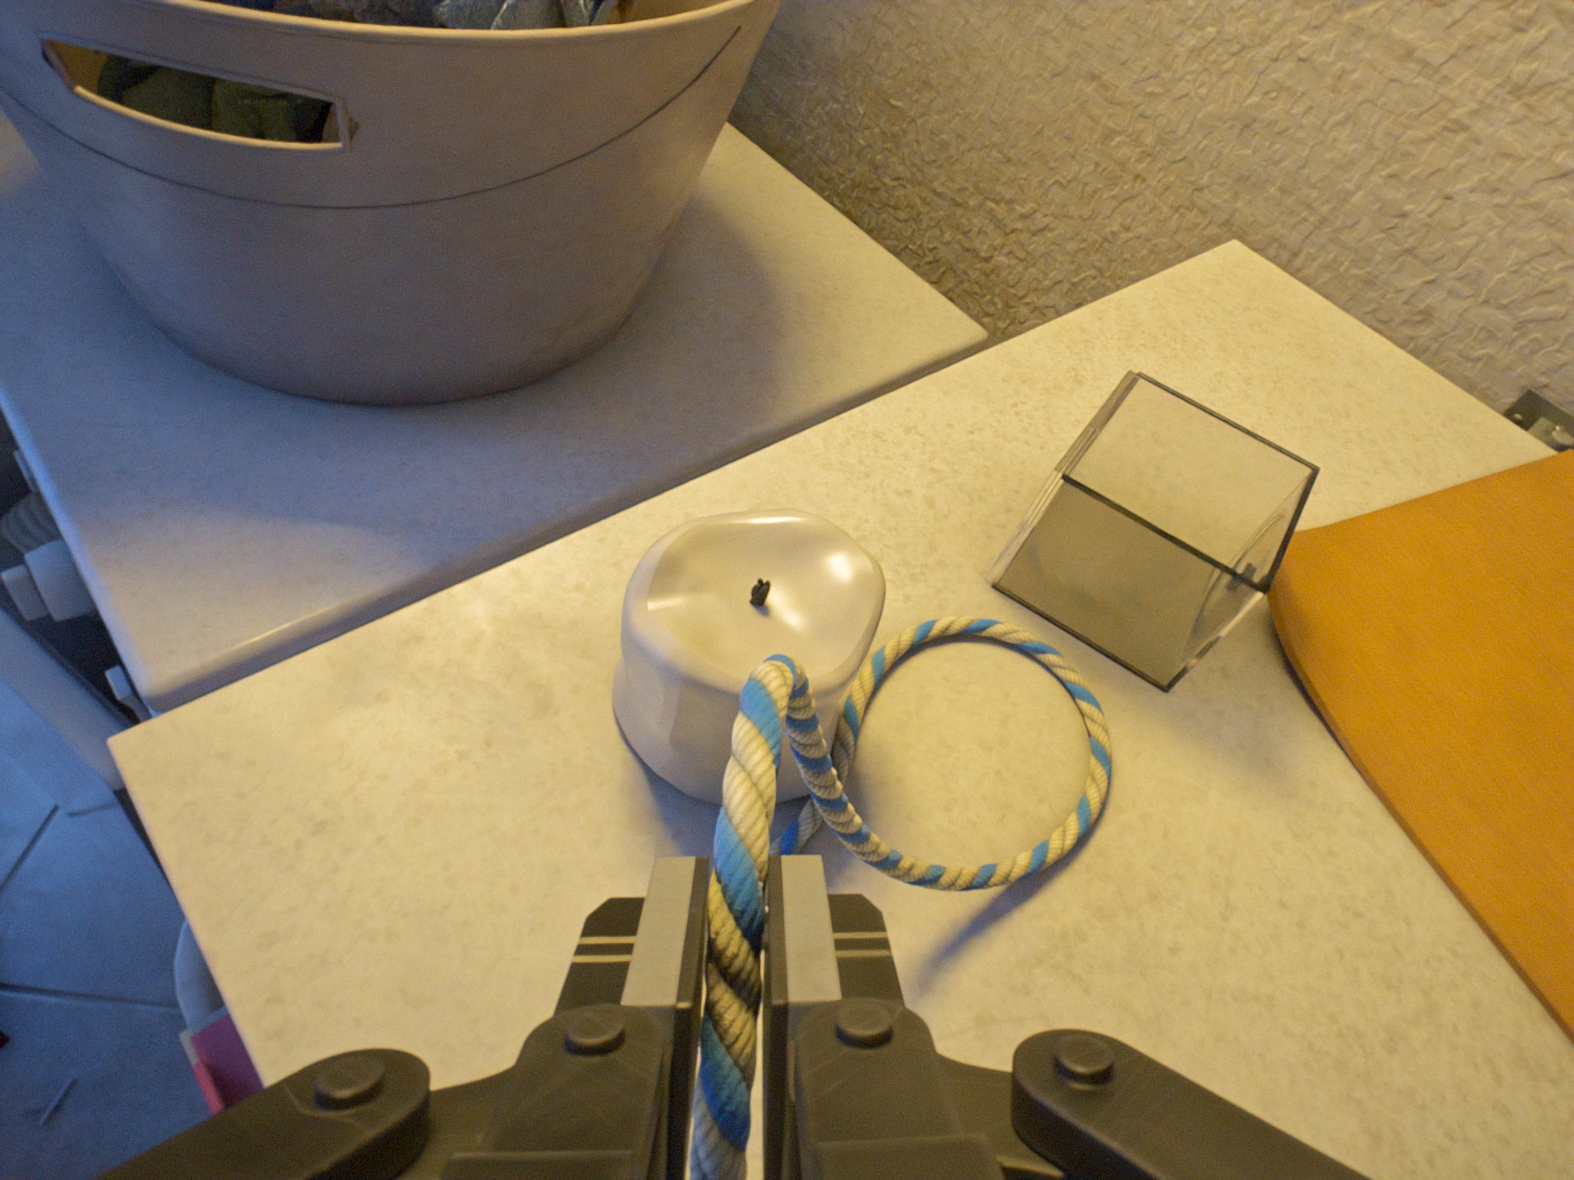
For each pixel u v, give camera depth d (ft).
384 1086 0.279
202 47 1.334
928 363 2.612
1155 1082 0.289
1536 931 1.136
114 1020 3.366
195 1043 0.979
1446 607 1.484
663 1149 0.301
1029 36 2.864
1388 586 1.486
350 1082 0.273
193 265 1.741
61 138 1.573
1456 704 1.353
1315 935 1.090
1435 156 2.220
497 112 1.509
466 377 2.073
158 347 2.077
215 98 1.861
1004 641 1.283
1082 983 1.002
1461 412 1.890
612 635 1.168
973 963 0.993
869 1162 0.234
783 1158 0.319
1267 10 2.371
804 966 0.351
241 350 1.945
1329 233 2.446
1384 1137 0.959
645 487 2.119
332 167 1.520
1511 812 1.246
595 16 1.740
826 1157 0.235
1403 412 1.848
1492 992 1.087
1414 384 1.924
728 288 2.629
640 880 0.982
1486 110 2.119
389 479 1.969
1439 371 2.371
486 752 1.038
